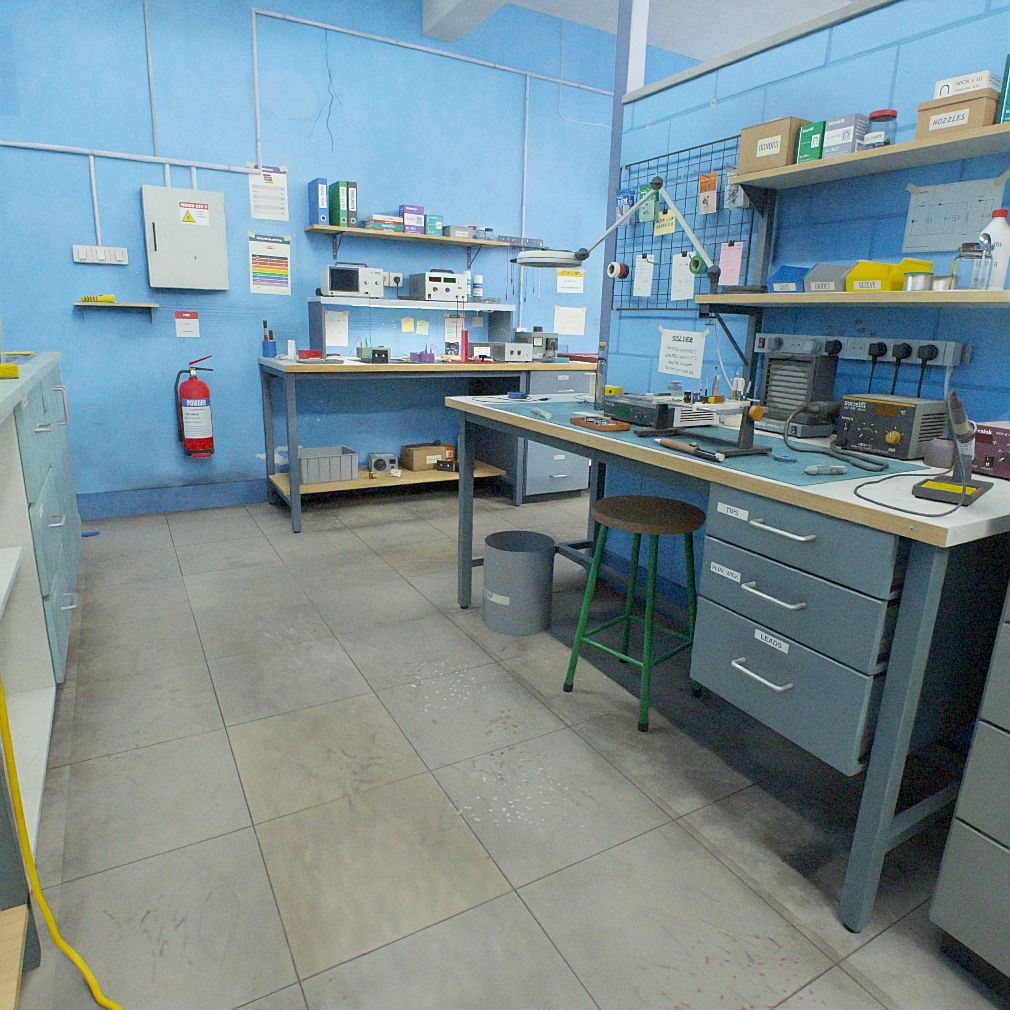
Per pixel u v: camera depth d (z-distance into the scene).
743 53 1.966
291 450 3.242
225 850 1.350
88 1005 1.028
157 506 3.612
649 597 1.760
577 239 4.505
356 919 1.204
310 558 3.014
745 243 2.052
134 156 3.177
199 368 3.460
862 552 1.069
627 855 1.374
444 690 1.974
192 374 3.433
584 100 4.292
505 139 4.094
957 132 1.354
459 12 3.419
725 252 2.086
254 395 3.727
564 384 3.907
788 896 1.281
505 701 1.927
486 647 2.243
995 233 1.359
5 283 3.067
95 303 3.157
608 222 2.606
